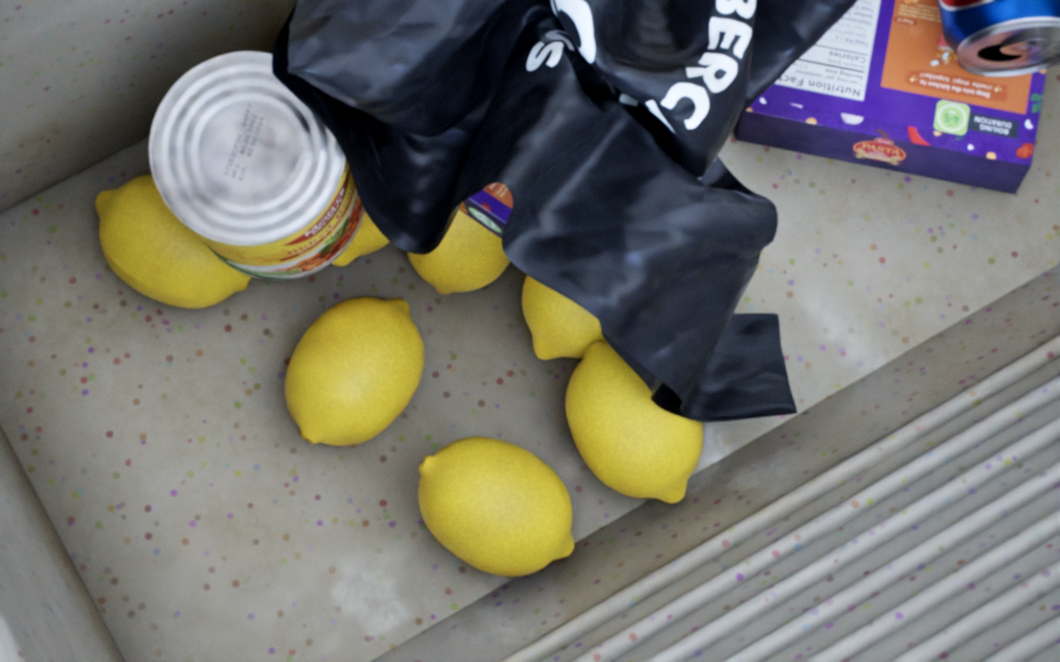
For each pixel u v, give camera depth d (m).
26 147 0.954
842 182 1.006
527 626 0.915
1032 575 0.793
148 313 0.989
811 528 0.881
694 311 0.877
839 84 0.980
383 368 0.929
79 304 0.990
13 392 0.978
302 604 0.950
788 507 0.905
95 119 0.966
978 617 0.785
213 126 0.856
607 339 0.856
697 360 0.887
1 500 0.825
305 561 0.956
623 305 0.835
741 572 0.875
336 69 0.807
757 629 0.844
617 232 0.839
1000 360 0.942
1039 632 0.763
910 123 0.975
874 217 1.001
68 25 0.883
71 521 0.961
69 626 0.817
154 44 0.935
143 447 0.971
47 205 1.004
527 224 0.846
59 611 0.813
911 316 0.987
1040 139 1.012
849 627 0.820
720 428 0.972
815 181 1.006
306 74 0.805
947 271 0.993
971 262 0.995
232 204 0.851
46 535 0.908
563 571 0.941
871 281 0.992
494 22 0.881
